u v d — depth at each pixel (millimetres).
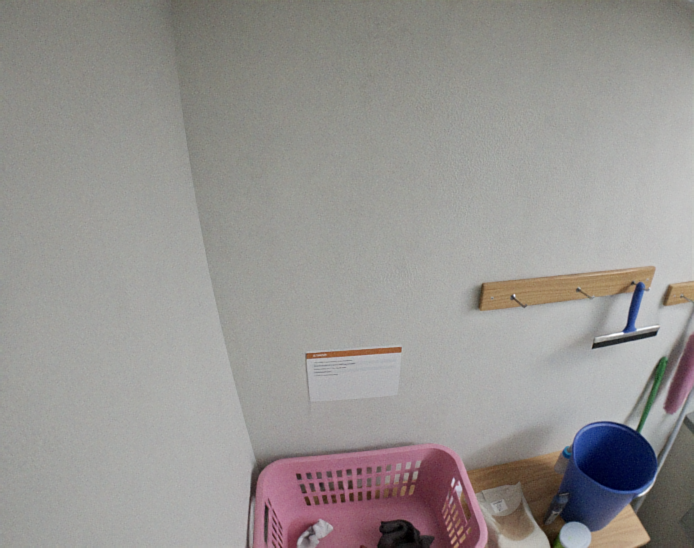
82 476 297
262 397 1010
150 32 519
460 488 1098
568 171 808
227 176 754
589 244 896
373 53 677
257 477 1112
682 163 818
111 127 415
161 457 480
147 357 485
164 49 584
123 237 445
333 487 1217
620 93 734
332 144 747
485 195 818
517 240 873
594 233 884
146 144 523
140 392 450
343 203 801
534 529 966
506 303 925
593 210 856
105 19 379
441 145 764
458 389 1061
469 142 765
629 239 902
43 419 261
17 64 240
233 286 860
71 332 321
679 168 824
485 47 683
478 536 828
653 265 947
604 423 1051
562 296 934
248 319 901
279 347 942
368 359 979
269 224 806
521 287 909
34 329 267
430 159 775
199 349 719
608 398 1175
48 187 296
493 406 1111
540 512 1064
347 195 794
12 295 244
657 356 1119
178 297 631
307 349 952
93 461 321
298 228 816
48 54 281
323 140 742
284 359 959
